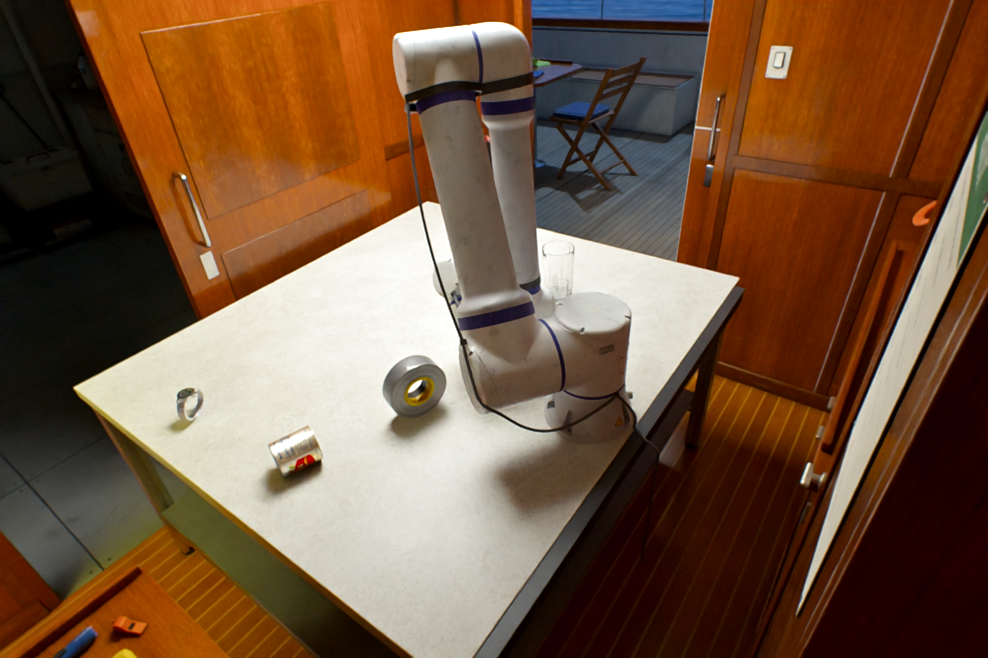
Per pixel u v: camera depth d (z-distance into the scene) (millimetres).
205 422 1379
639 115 5408
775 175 1988
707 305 1671
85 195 4039
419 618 953
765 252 2141
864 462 404
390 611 966
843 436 756
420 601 978
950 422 215
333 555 1061
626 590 1736
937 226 577
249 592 1546
